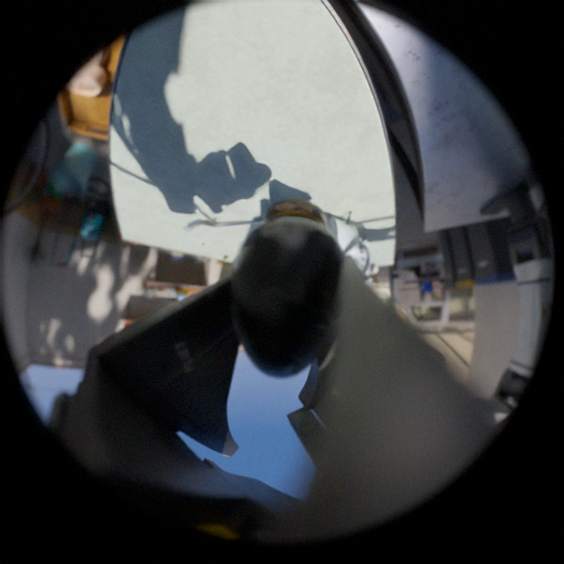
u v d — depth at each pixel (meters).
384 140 0.103
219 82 0.062
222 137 0.118
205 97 0.072
